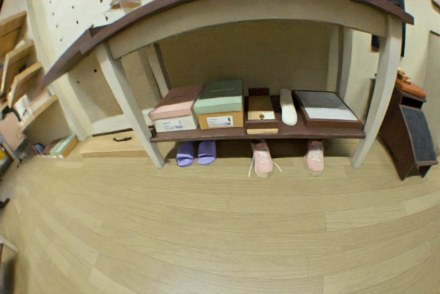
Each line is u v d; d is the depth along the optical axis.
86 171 1.063
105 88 1.028
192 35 0.767
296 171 0.686
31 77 0.868
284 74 0.824
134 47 0.447
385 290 0.180
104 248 0.570
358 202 0.478
